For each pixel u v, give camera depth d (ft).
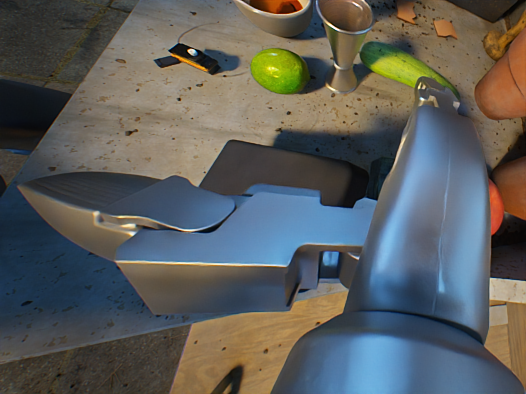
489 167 1.064
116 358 1.866
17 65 2.105
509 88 0.893
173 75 0.600
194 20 0.665
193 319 0.483
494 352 0.836
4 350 0.375
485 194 0.190
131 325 0.443
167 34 0.622
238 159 0.489
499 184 0.937
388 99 0.909
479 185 0.193
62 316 0.410
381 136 0.841
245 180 0.466
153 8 0.626
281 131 0.683
